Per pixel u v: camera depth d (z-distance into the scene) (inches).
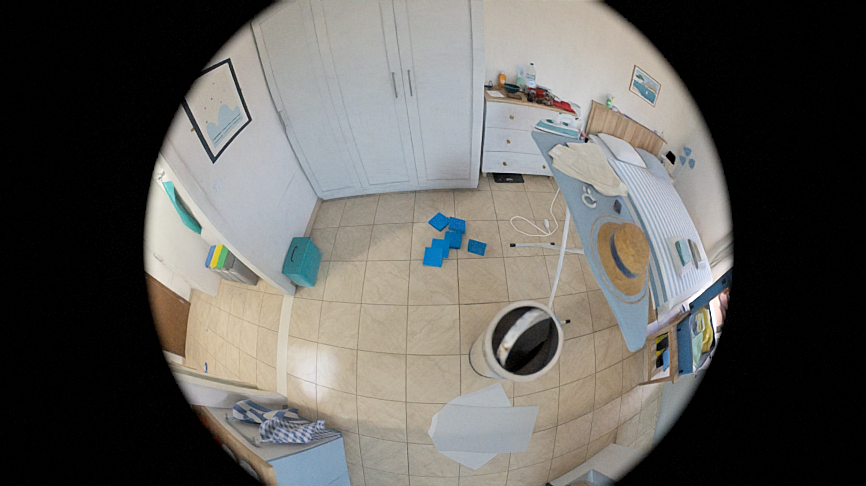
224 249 51.60
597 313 50.95
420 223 70.65
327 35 24.80
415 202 75.37
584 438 29.57
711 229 34.85
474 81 41.74
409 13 23.78
